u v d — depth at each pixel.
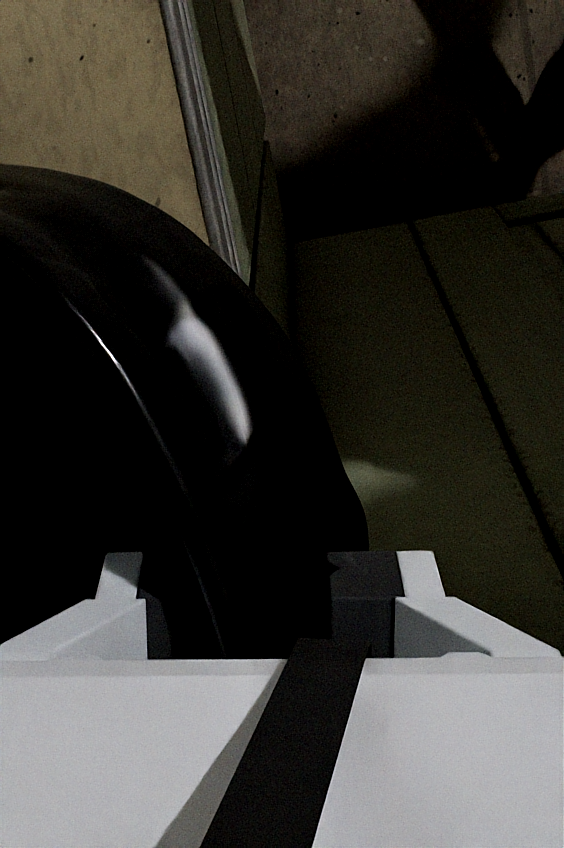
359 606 0.184
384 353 0.752
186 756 0.132
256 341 0.209
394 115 1.160
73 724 0.137
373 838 0.121
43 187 0.203
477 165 1.174
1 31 0.272
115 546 0.251
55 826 0.123
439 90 1.154
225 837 0.102
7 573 0.258
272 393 0.206
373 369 0.728
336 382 0.719
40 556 0.256
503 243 0.934
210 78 0.527
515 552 0.494
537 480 0.548
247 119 0.754
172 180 0.282
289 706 0.131
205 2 0.577
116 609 0.179
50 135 0.279
